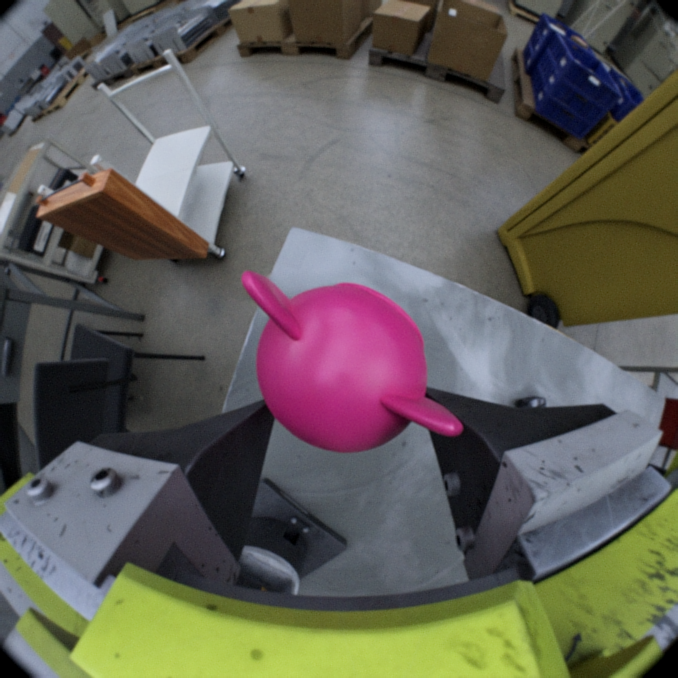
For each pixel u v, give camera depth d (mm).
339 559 273
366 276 298
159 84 1421
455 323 288
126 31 1229
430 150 1190
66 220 511
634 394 257
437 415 51
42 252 792
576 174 534
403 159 1194
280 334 69
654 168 252
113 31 1930
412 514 273
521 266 1032
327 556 260
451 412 62
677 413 466
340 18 925
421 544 268
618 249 502
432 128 1201
